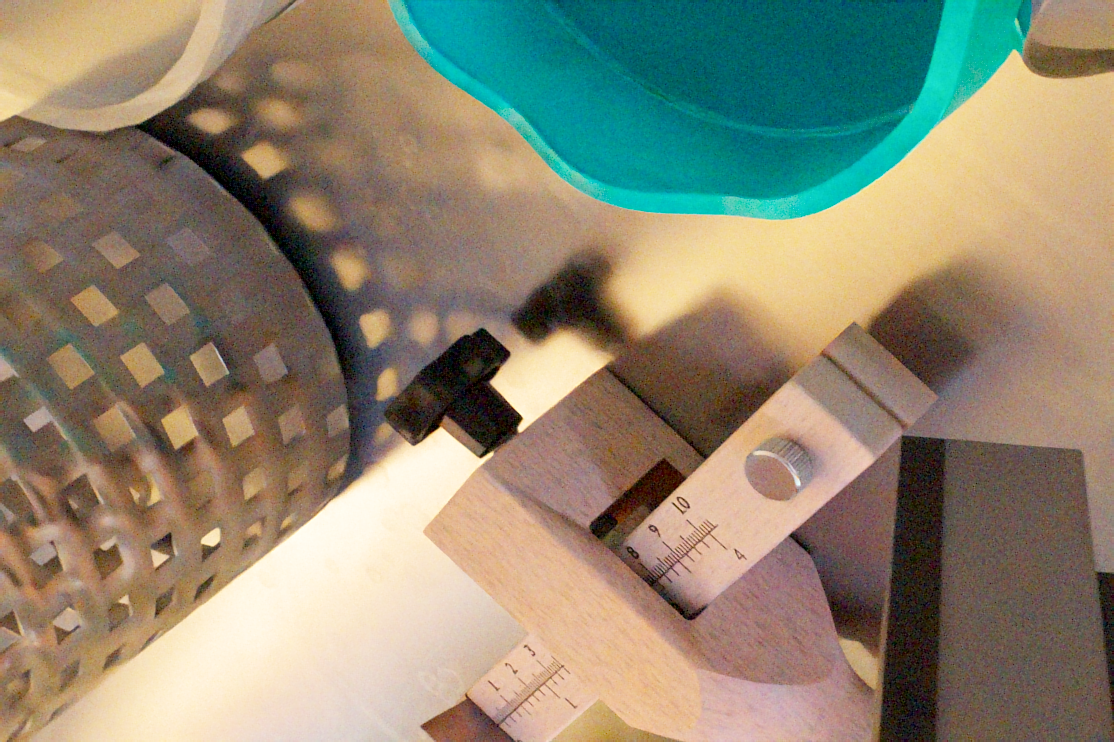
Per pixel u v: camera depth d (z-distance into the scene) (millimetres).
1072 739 64
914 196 392
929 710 65
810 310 421
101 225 476
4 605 439
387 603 556
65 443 450
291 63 468
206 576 495
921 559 74
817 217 408
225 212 492
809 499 404
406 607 552
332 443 512
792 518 409
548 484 439
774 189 306
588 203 440
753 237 419
